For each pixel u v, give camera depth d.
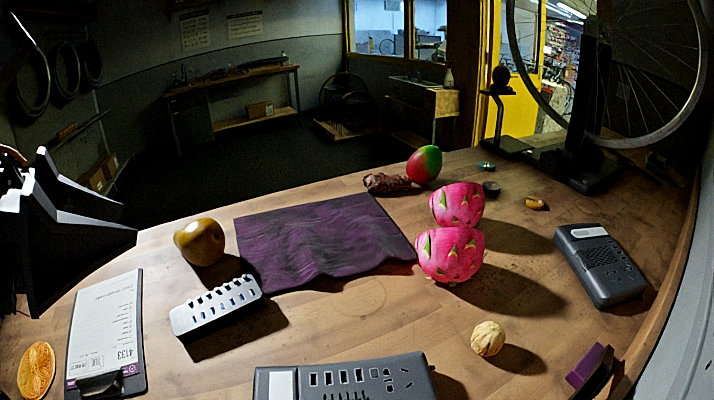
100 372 0.209
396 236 0.460
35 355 0.178
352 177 0.637
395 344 0.301
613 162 0.671
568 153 0.612
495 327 0.266
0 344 0.142
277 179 2.615
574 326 0.288
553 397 0.216
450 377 0.260
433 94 2.237
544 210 0.511
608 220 0.469
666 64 0.774
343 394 0.224
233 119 3.850
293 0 3.463
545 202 0.535
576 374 0.215
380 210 0.522
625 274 0.307
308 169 2.767
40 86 1.273
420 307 0.344
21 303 0.247
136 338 0.272
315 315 0.337
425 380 0.233
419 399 0.217
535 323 0.304
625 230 0.437
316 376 0.239
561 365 0.247
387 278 0.388
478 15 1.859
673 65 0.735
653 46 0.805
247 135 3.781
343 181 0.622
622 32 0.946
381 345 0.300
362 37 9.664
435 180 0.618
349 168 2.756
